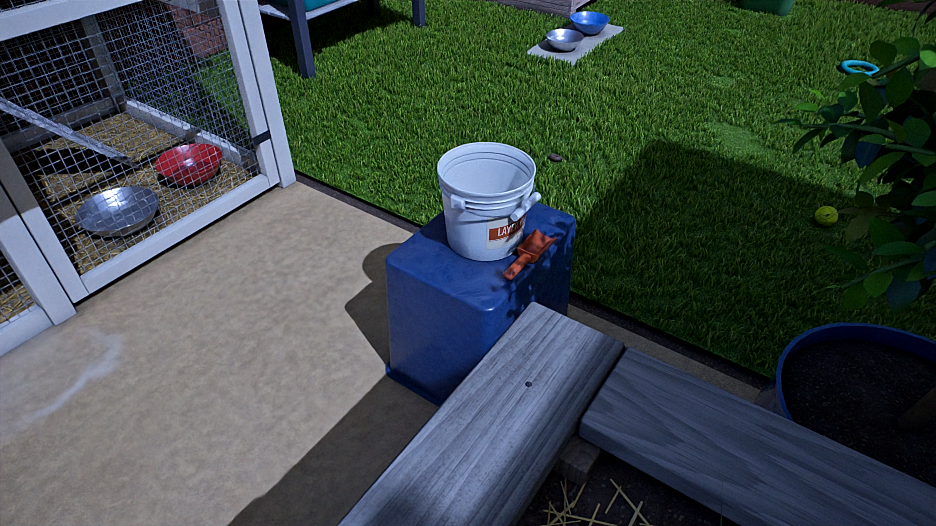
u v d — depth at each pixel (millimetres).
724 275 1736
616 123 2463
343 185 2104
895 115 812
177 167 2141
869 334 1122
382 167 2180
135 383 1454
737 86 2702
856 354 1099
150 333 1578
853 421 985
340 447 1322
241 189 1958
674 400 696
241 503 1224
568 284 1475
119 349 1536
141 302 1665
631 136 2363
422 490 610
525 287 1237
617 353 751
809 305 1650
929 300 1677
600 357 743
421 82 2760
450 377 1330
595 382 714
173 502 1225
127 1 1441
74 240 1866
